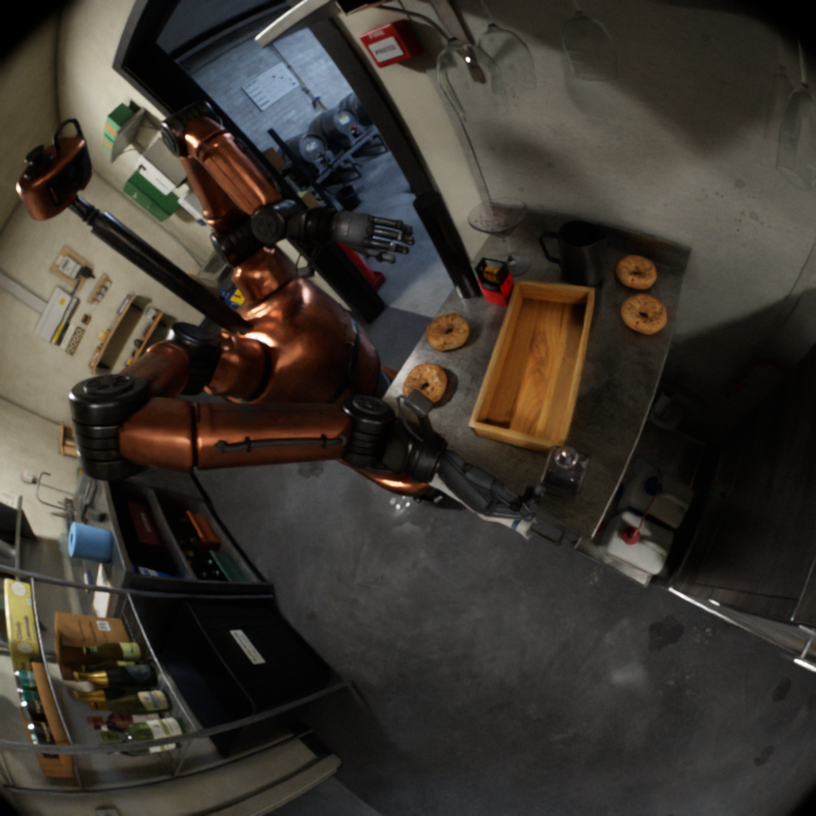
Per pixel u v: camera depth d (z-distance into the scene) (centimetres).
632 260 52.6
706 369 69.4
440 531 144.8
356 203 273.8
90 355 222.9
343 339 77.5
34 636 41.6
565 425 46.6
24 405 174.5
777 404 46.3
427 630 130.6
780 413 43.9
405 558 146.7
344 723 125.3
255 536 187.6
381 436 39.8
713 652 76.3
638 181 40.6
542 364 55.6
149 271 49.8
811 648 20.6
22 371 164.5
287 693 102.8
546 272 62.9
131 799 32.8
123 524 156.1
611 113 31.5
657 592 98.2
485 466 55.0
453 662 120.8
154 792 43.4
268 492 194.7
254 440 30.8
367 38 32.0
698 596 51.3
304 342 68.3
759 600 28.4
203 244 224.9
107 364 241.2
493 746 98.0
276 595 167.2
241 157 38.7
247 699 121.0
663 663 85.4
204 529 183.8
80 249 173.3
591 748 81.5
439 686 118.5
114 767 41.2
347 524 164.9
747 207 28.0
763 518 38.8
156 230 225.7
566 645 106.0
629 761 70.7
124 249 43.2
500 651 115.5
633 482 88.5
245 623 130.1
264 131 248.1
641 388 47.8
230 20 104.4
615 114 31.2
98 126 78.4
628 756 72.2
